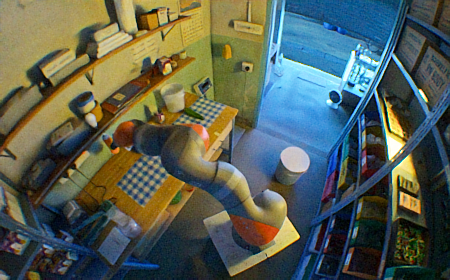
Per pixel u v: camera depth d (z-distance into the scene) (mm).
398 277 311
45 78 557
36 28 444
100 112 919
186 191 1710
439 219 398
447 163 268
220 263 1401
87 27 699
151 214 967
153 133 688
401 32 739
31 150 635
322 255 980
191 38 1519
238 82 2052
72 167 875
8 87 425
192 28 1464
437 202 463
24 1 309
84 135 831
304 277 1046
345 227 1106
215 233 961
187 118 1476
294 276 1178
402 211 504
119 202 1005
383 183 951
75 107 845
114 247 805
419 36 515
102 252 773
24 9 333
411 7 536
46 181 647
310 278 901
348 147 1483
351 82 2666
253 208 610
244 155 2187
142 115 1407
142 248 1274
